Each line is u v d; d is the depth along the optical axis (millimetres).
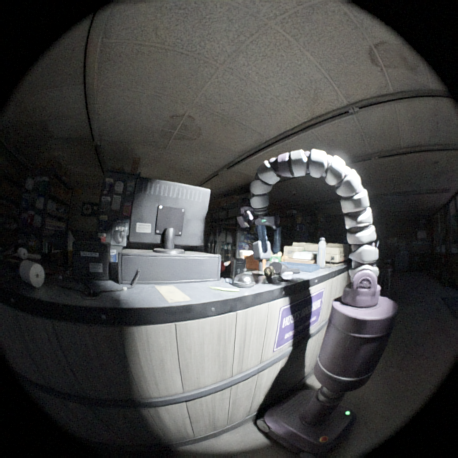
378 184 2653
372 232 424
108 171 2005
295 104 1277
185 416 331
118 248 2059
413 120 634
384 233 6004
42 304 165
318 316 834
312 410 371
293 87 1042
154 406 269
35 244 1086
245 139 2089
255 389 537
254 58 773
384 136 1214
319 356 463
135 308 315
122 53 496
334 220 7609
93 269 421
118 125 1521
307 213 6235
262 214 662
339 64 583
